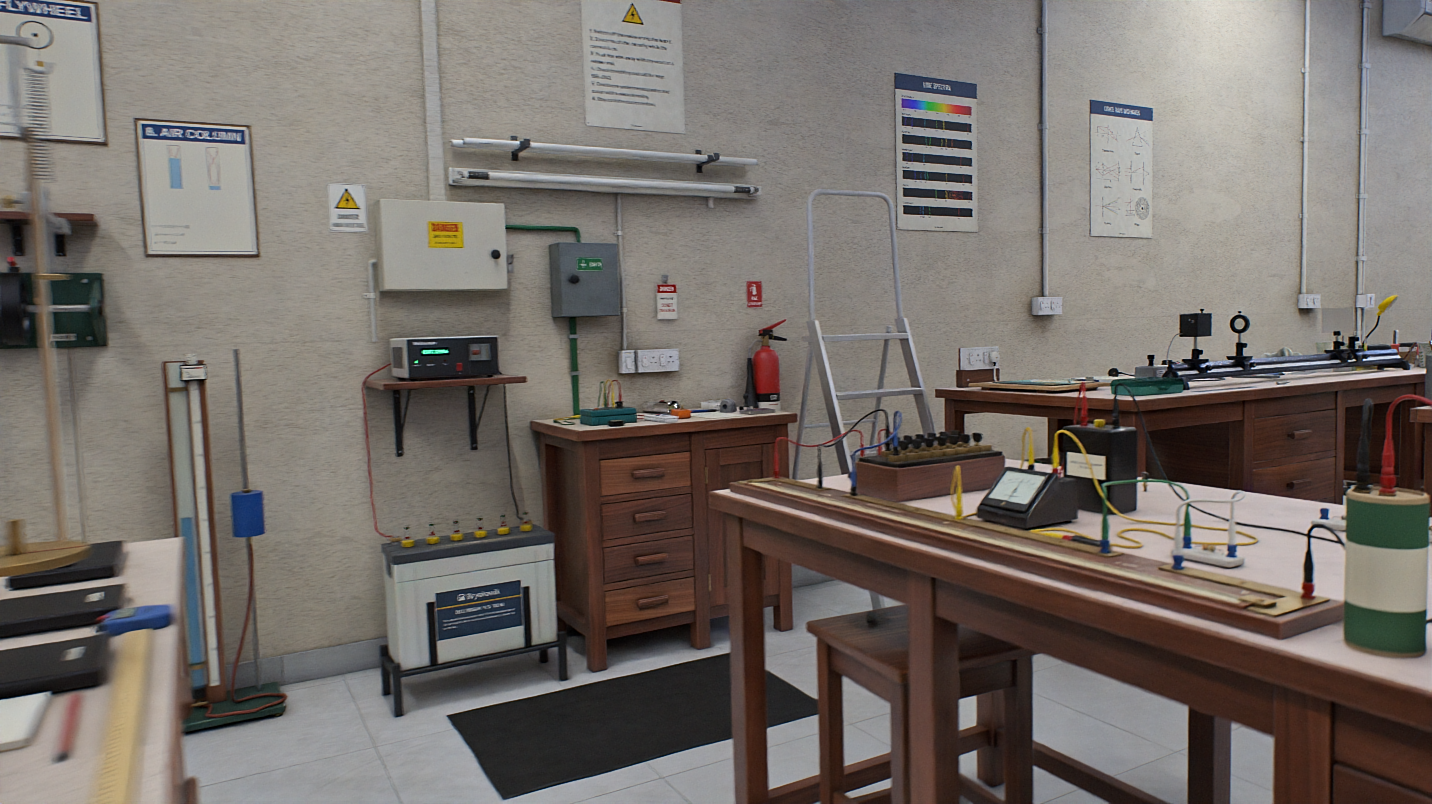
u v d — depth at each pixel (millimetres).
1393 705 840
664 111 3695
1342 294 6120
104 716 849
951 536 1379
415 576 2844
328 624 3184
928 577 1409
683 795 2297
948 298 4467
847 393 3560
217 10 2935
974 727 2297
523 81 3418
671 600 3281
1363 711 891
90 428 2828
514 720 2769
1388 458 909
